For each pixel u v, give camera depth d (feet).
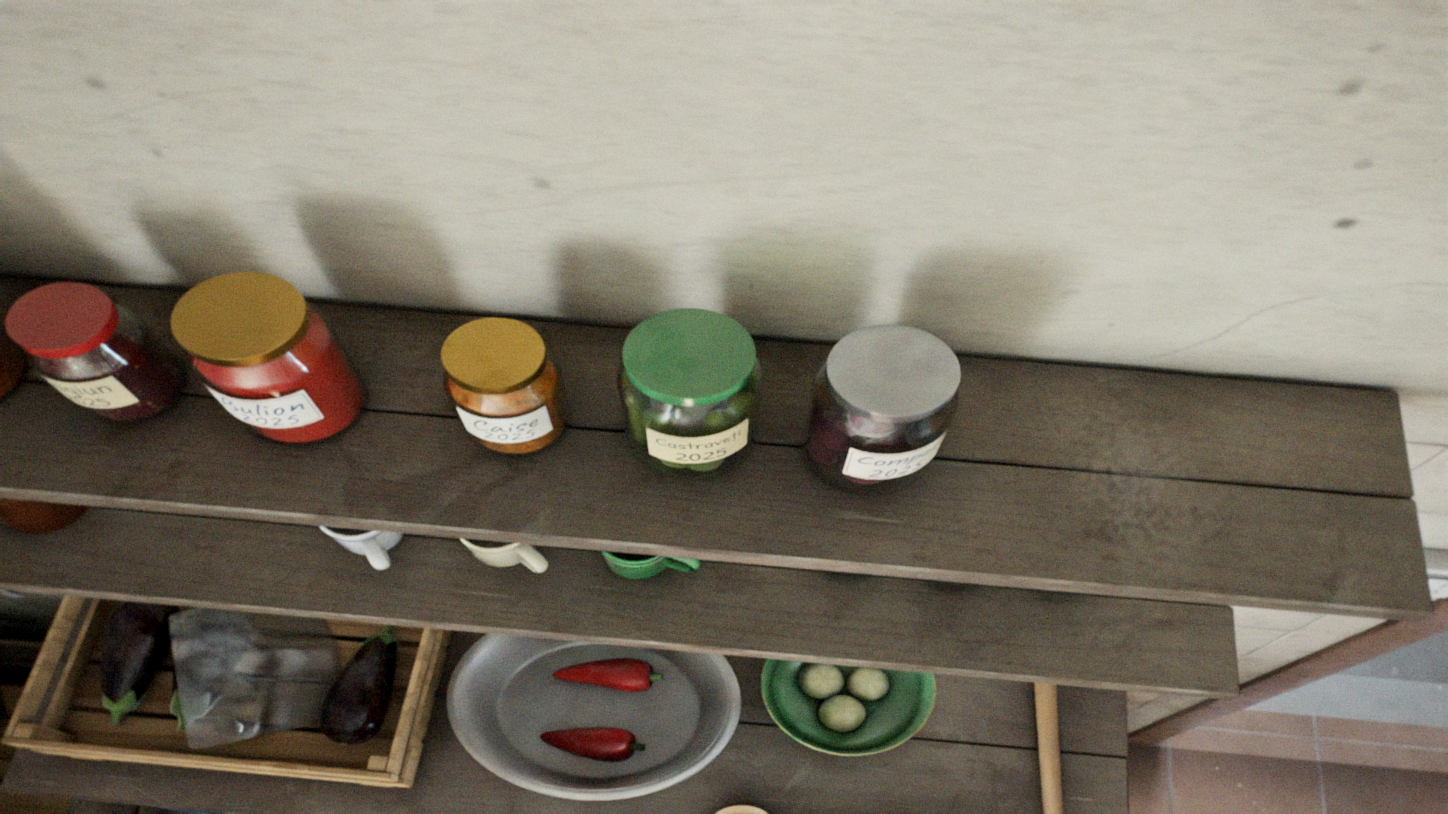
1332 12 1.774
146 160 2.433
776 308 2.778
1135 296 2.584
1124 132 2.074
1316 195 2.193
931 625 3.599
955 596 3.646
